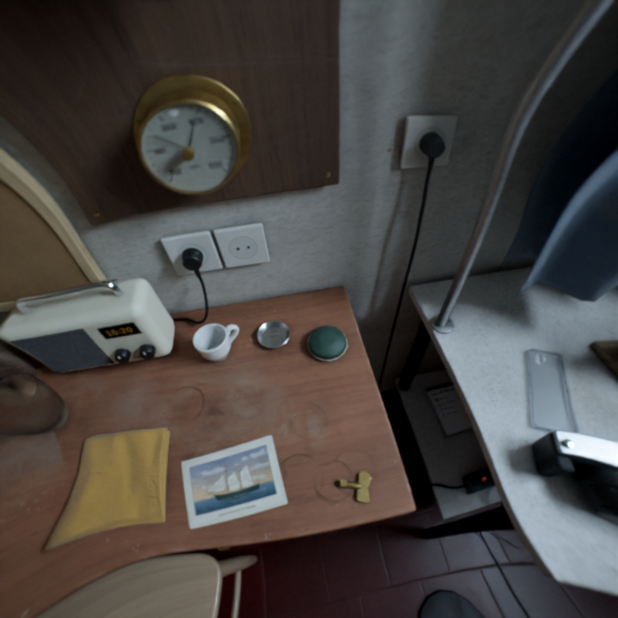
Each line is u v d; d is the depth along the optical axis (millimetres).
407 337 941
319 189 523
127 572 625
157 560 630
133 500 445
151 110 345
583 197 419
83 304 500
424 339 809
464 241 673
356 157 491
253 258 594
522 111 330
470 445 926
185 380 581
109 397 565
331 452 492
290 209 543
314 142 441
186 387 572
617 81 389
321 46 345
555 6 396
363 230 605
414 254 618
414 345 855
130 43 321
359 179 522
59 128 365
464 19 373
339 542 1013
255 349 615
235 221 542
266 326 640
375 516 433
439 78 410
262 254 590
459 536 991
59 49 326
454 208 600
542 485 461
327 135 437
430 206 588
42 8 314
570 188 499
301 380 569
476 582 923
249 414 536
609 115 430
